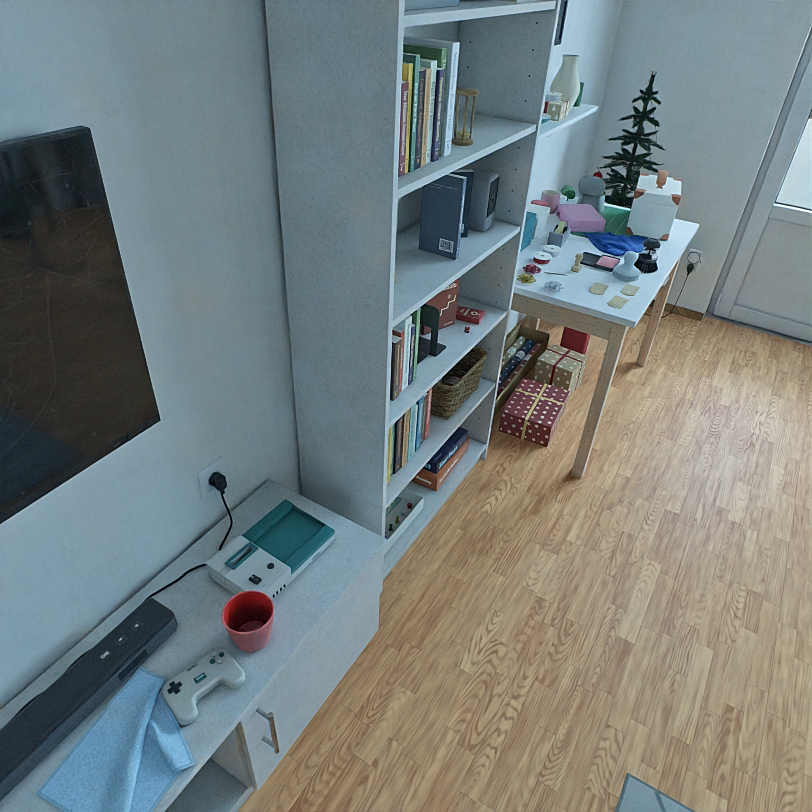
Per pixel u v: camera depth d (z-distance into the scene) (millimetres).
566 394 2755
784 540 2260
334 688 1677
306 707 1547
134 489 1336
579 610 1984
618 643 1894
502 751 1624
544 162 2854
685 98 3099
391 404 1673
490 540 2203
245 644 1292
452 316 2012
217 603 1420
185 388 1363
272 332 1560
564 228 2499
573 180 3351
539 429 2595
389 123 1150
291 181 1343
